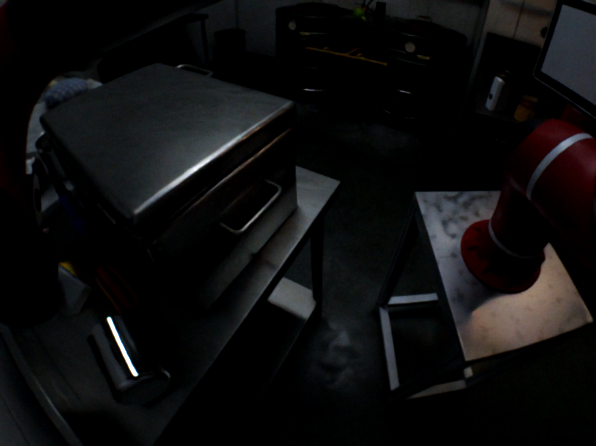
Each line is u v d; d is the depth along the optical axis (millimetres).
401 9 2797
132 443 182
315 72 2526
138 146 326
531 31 1620
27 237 110
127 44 2241
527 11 1568
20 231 103
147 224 250
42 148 487
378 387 912
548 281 535
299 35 2437
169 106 420
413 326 1153
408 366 993
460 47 2200
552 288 519
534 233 464
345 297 1256
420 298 1146
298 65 2602
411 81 2210
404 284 1341
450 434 740
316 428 751
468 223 679
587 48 348
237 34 3321
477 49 1827
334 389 892
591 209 236
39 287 141
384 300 1097
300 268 1362
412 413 822
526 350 584
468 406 836
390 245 1544
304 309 968
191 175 302
